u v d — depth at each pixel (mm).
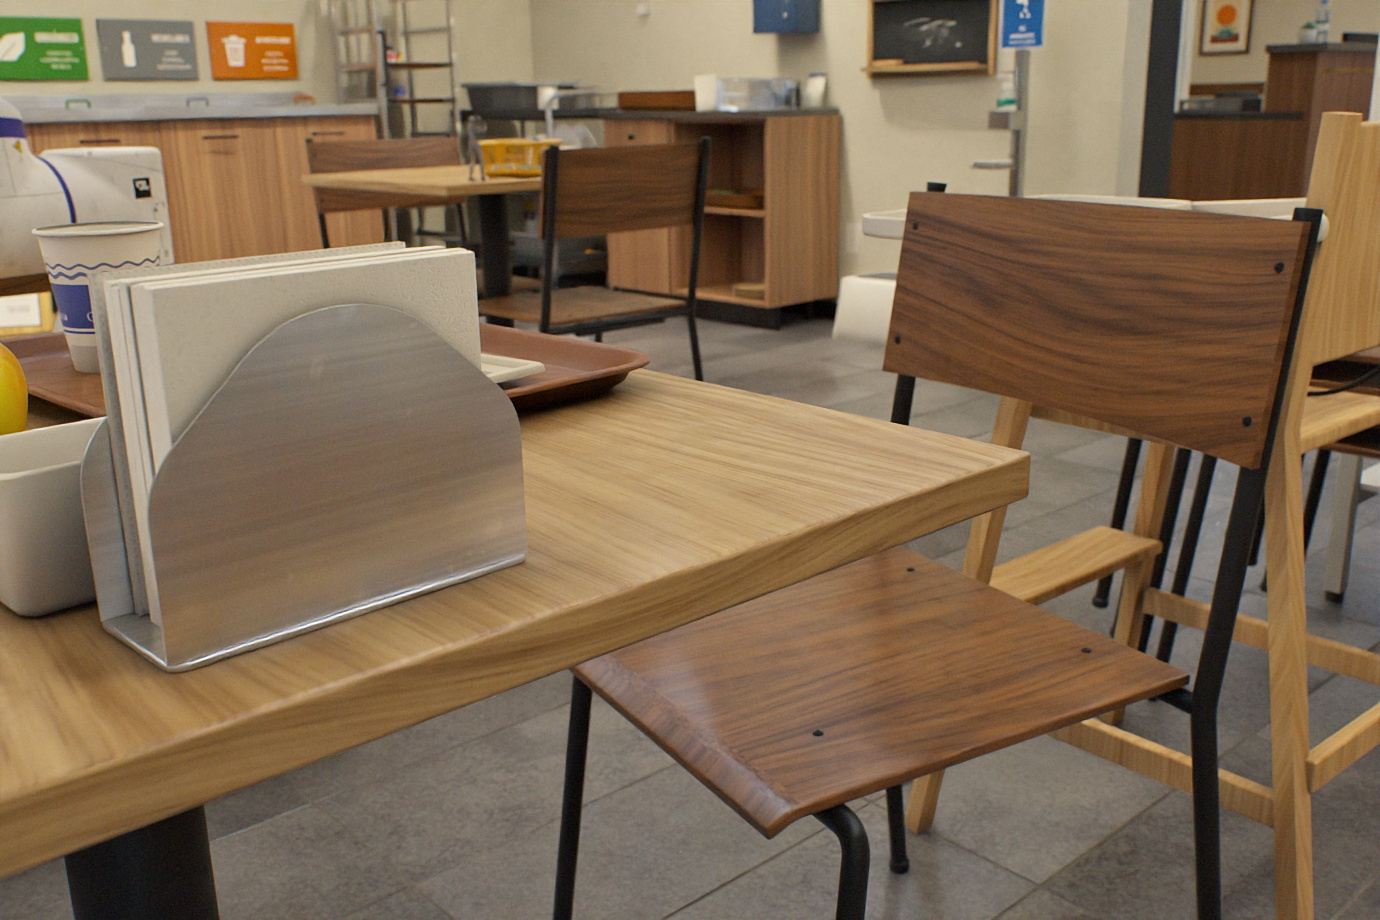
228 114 5082
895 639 1170
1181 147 6763
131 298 405
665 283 5607
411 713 426
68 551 459
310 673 412
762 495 587
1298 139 6318
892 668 1111
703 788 1792
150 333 397
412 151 3730
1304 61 6227
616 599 478
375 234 5638
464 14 6428
